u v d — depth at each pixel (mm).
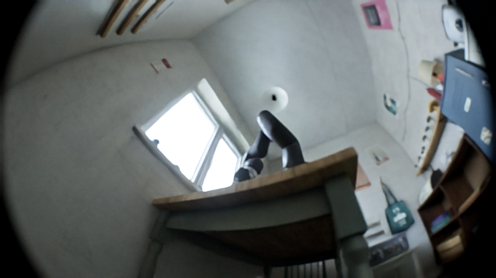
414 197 772
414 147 960
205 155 1354
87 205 289
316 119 2018
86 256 186
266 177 351
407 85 837
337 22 1185
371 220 948
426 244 365
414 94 773
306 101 1879
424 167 736
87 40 309
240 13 1306
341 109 1862
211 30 1451
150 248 374
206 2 785
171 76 1002
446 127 423
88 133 376
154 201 531
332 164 277
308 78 1689
